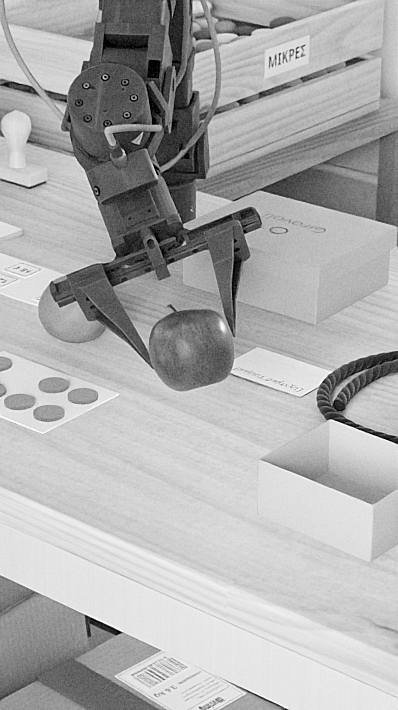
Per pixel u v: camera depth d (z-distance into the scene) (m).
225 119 2.147
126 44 1.516
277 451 1.308
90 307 1.444
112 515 1.311
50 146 2.218
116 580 1.356
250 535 1.287
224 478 1.362
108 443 1.411
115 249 1.422
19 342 1.581
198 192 1.931
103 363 1.543
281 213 1.712
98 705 1.828
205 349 1.360
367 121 2.359
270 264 1.624
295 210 1.719
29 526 1.336
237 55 2.131
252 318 1.632
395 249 1.787
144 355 1.402
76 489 1.345
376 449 1.330
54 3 2.303
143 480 1.358
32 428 1.431
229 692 1.850
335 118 2.332
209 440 1.417
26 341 1.583
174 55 1.695
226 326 1.384
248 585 1.227
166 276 1.445
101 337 1.591
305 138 2.290
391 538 1.268
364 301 1.669
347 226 1.682
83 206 1.889
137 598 1.348
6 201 1.901
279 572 1.242
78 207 1.887
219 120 2.138
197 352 1.359
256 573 1.241
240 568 1.246
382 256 1.682
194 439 1.419
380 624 1.185
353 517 1.250
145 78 1.482
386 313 1.644
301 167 2.236
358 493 1.339
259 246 1.635
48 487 1.347
